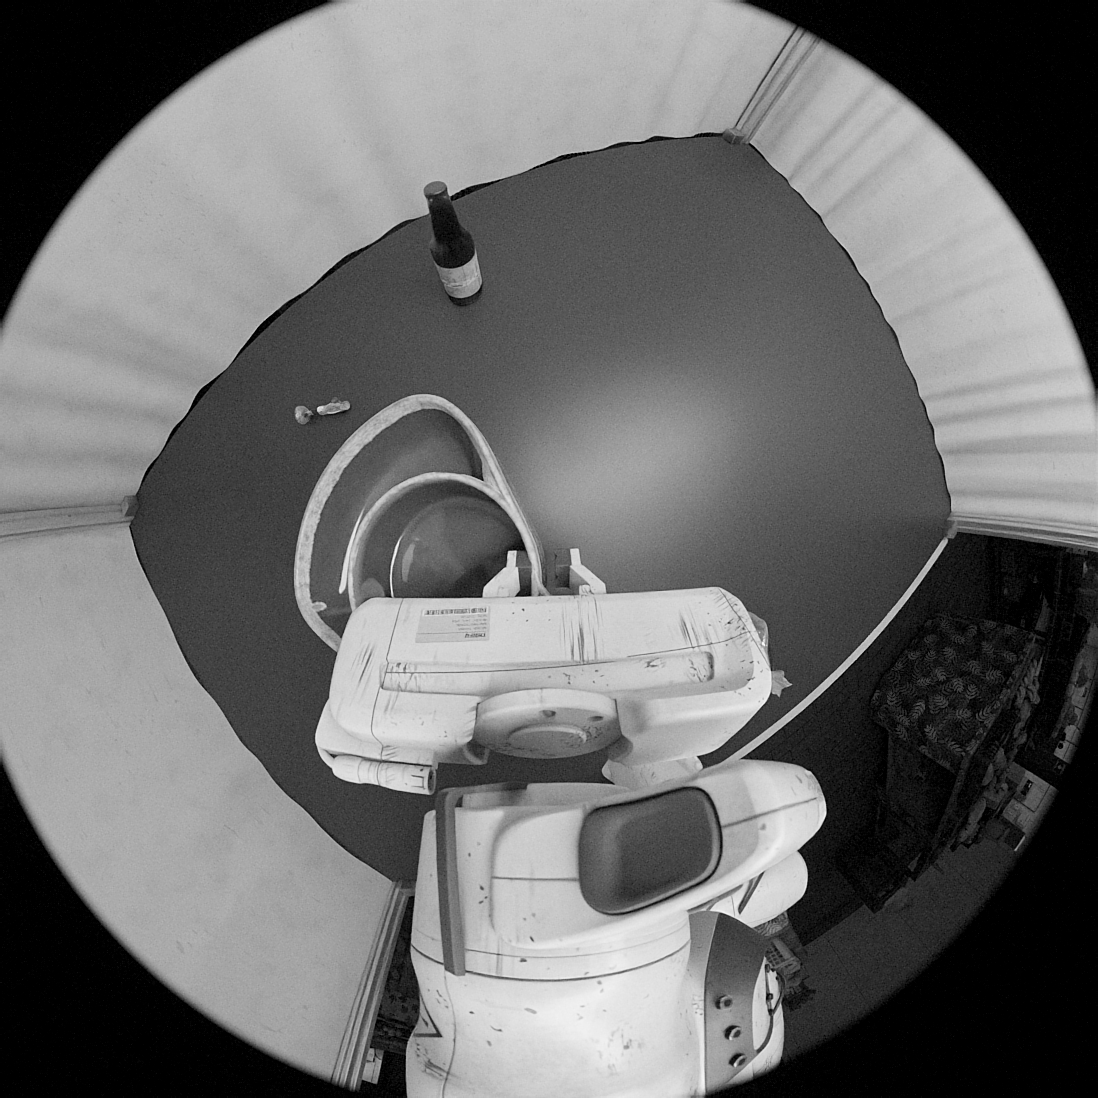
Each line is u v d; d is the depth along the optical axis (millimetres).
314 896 428
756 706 106
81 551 339
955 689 971
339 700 122
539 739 123
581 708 110
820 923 2164
